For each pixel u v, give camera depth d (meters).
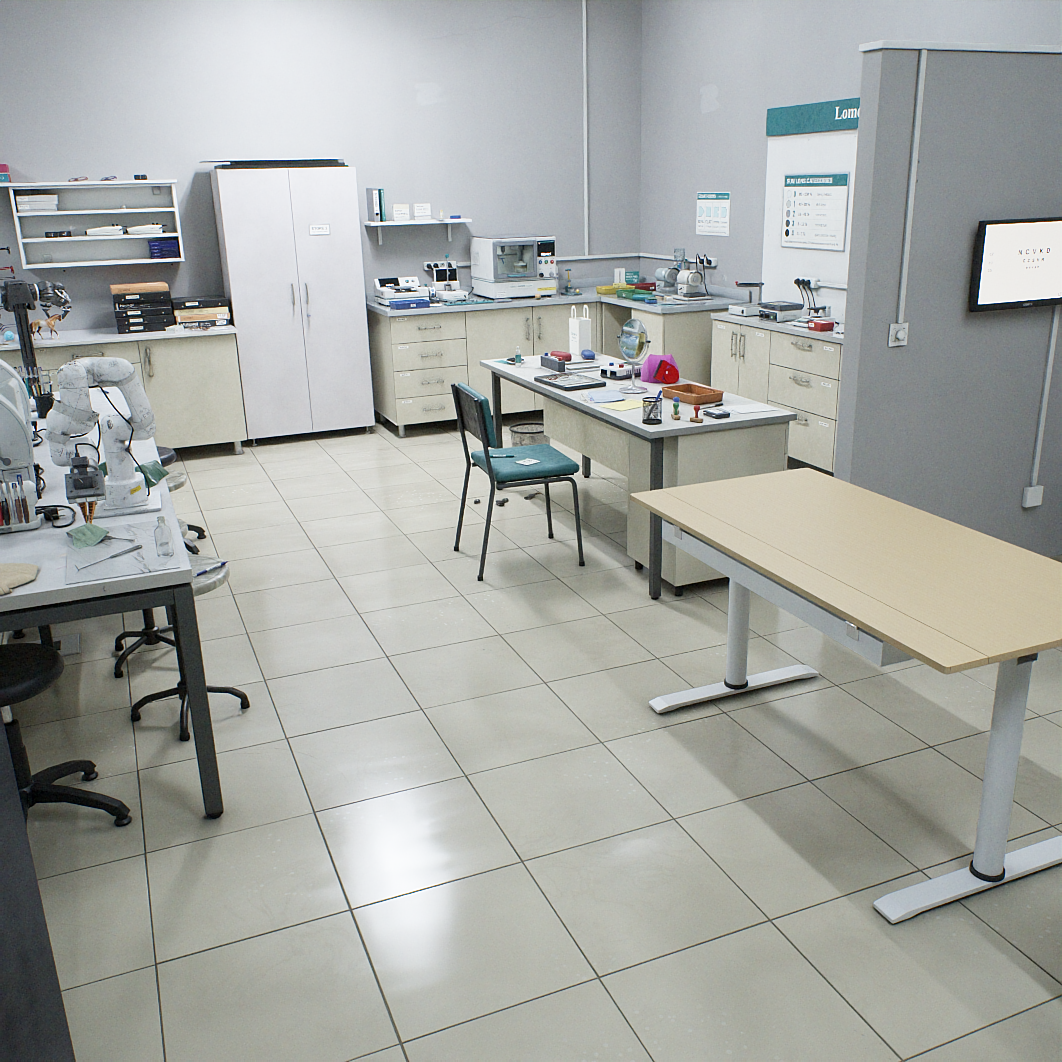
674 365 5.056
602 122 7.886
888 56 3.526
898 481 4.094
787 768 3.109
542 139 7.744
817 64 6.039
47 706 3.605
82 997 2.293
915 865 2.659
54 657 2.801
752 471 4.346
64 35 6.392
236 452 6.987
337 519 5.560
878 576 2.603
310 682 3.731
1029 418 4.272
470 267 7.811
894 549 2.787
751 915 2.494
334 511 5.699
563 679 3.703
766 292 6.772
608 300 7.422
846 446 3.985
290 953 2.409
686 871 2.658
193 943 2.449
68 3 6.353
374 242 7.482
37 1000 1.691
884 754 3.171
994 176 3.847
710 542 2.914
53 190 6.602
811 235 6.254
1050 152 3.916
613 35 7.726
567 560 4.868
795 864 2.675
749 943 2.403
